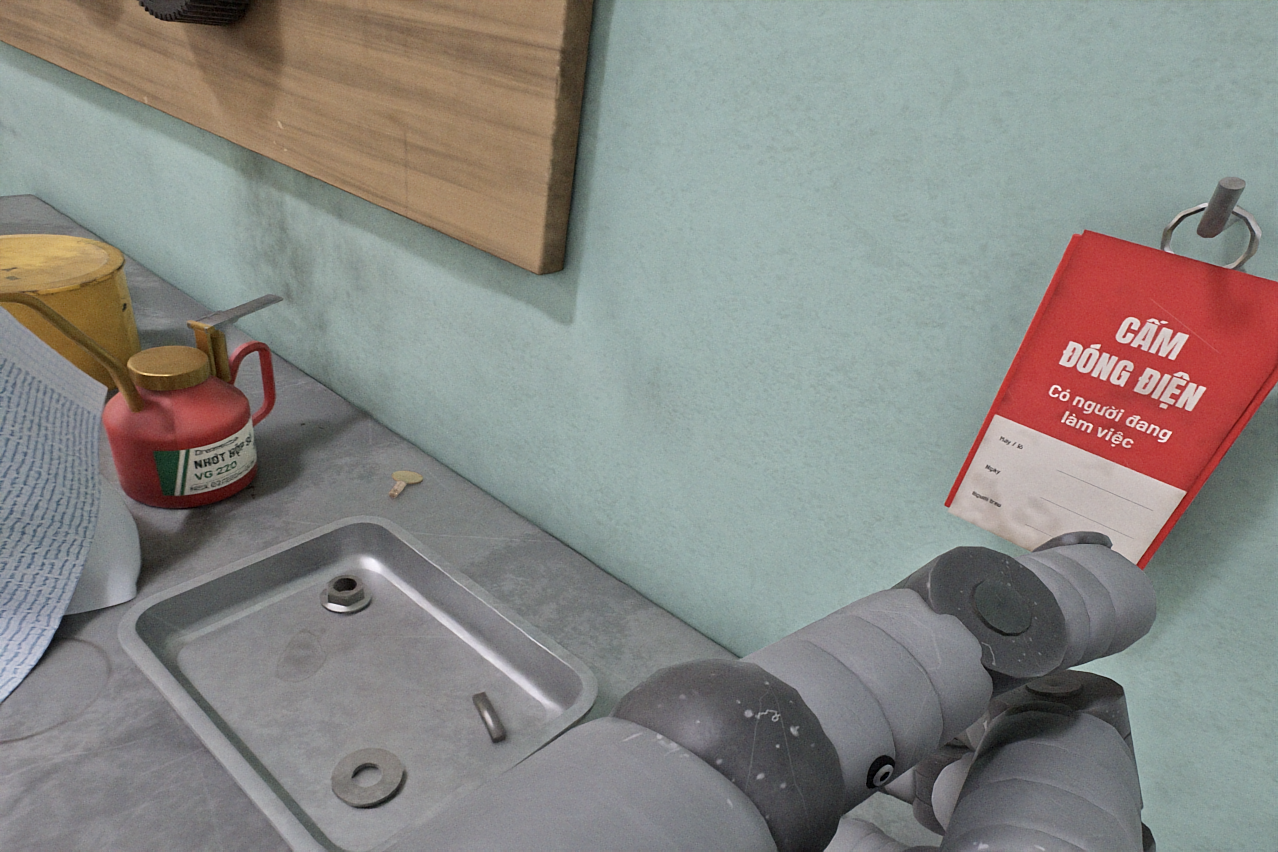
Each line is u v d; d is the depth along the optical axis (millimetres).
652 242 404
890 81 303
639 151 389
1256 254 252
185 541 493
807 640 82
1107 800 79
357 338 620
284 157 555
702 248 386
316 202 588
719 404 415
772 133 342
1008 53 275
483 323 514
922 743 78
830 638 81
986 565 91
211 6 496
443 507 555
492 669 436
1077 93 267
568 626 474
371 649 437
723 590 463
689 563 473
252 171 631
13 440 396
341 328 630
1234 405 249
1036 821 73
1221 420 252
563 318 465
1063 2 260
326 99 500
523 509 561
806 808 67
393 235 542
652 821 59
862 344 351
